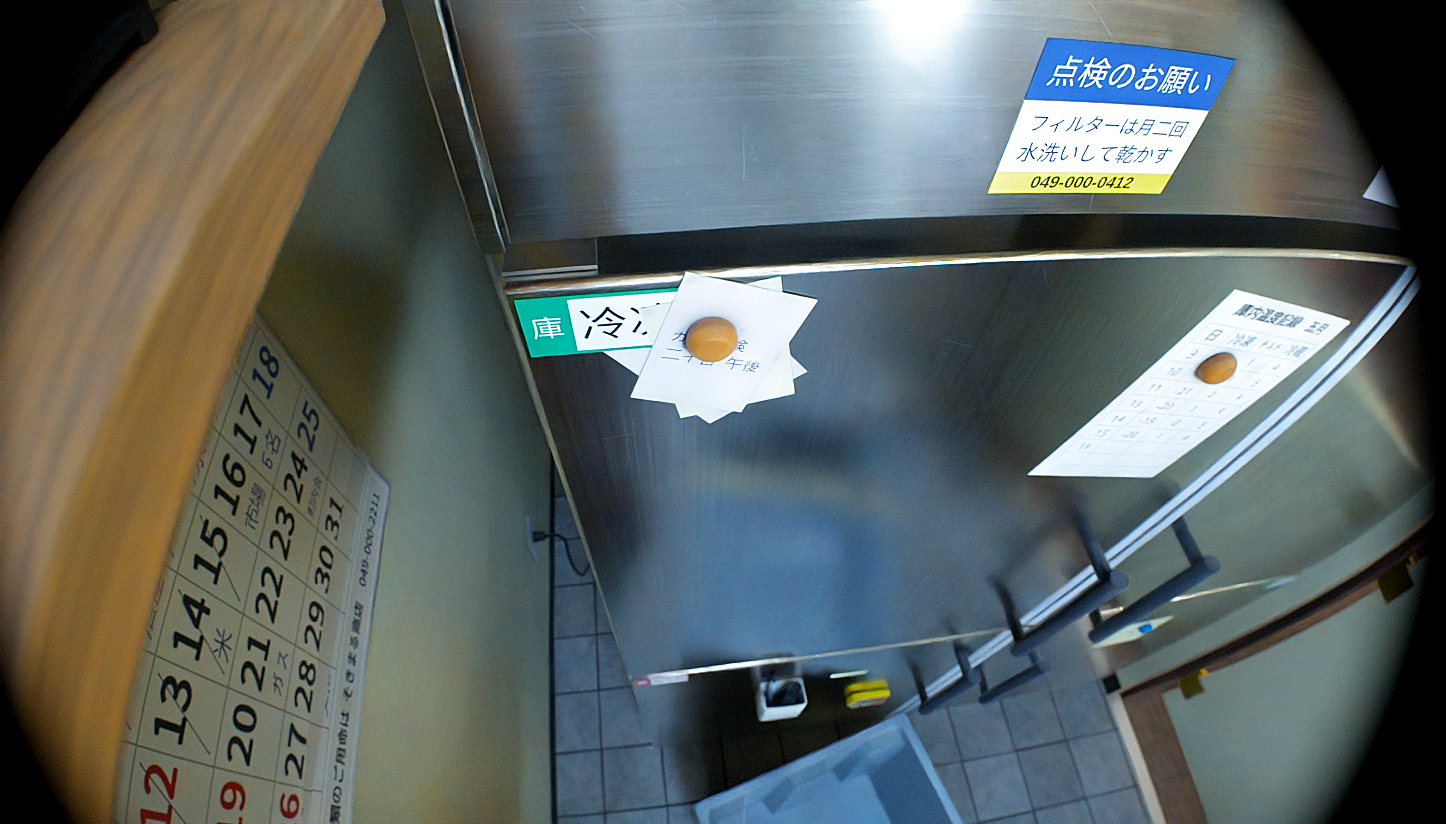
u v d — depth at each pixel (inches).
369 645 26.14
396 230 33.72
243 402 18.69
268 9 5.12
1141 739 63.87
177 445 3.02
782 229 12.34
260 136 3.93
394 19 34.29
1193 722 56.08
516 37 7.94
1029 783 61.83
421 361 36.30
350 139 28.14
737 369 13.91
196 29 5.01
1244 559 33.18
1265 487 24.30
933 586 28.42
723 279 11.78
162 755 13.37
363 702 24.87
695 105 9.08
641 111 9.06
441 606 35.66
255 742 17.19
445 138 8.99
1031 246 12.23
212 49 4.69
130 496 2.65
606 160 9.65
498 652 46.69
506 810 43.29
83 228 3.34
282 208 4.20
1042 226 12.61
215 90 4.23
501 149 9.27
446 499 38.52
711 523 20.30
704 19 8.06
